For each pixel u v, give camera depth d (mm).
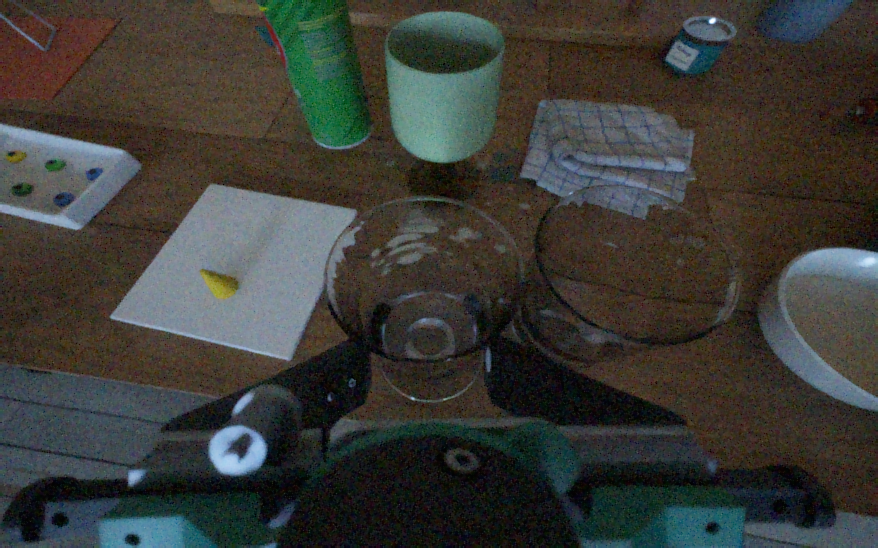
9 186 350
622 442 92
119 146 383
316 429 94
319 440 92
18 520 77
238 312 281
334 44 287
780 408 251
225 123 401
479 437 67
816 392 257
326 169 365
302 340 277
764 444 241
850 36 472
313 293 289
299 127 397
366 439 68
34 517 80
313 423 96
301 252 308
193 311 282
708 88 425
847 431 245
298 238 315
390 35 238
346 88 323
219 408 103
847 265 265
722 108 407
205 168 367
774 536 928
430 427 68
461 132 253
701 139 383
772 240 320
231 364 268
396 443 64
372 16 483
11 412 1084
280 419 86
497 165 368
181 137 390
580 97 419
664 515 77
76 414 1079
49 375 1136
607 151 349
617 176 337
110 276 306
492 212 337
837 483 230
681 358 268
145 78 441
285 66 306
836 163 364
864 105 370
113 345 276
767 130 389
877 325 255
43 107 414
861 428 246
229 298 287
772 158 369
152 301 286
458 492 52
